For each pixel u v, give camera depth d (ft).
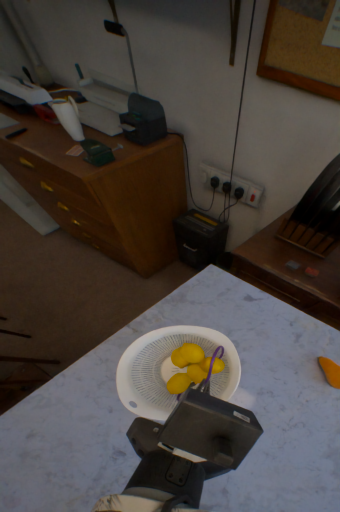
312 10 1.446
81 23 2.321
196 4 1.733
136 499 0.327
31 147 2.426
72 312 4.378
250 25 1.599
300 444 1.335
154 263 4.581
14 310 4.331
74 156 2.396
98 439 1.291
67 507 1.150
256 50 1.769
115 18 2.104
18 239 5.109
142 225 3.460
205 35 1.861
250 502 1.200
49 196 3.419
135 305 4.521
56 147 2.450
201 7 1.732
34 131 2.564
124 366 1.118
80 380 1.429
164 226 3.874
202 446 0.380
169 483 0.387
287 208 2.876
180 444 0.381
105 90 2.589
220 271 1.873
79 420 1.328
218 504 1.189
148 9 1.920
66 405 1.360
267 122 2.160
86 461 1.241
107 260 4.982
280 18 1.549
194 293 1.764
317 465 1.292
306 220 2.116
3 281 4.602
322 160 2.180
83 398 1.383
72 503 1.158
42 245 5.070
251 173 2.729
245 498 1.206
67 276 4.740
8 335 4.106
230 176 2.876
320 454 1.318
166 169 2.963
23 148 2.411
